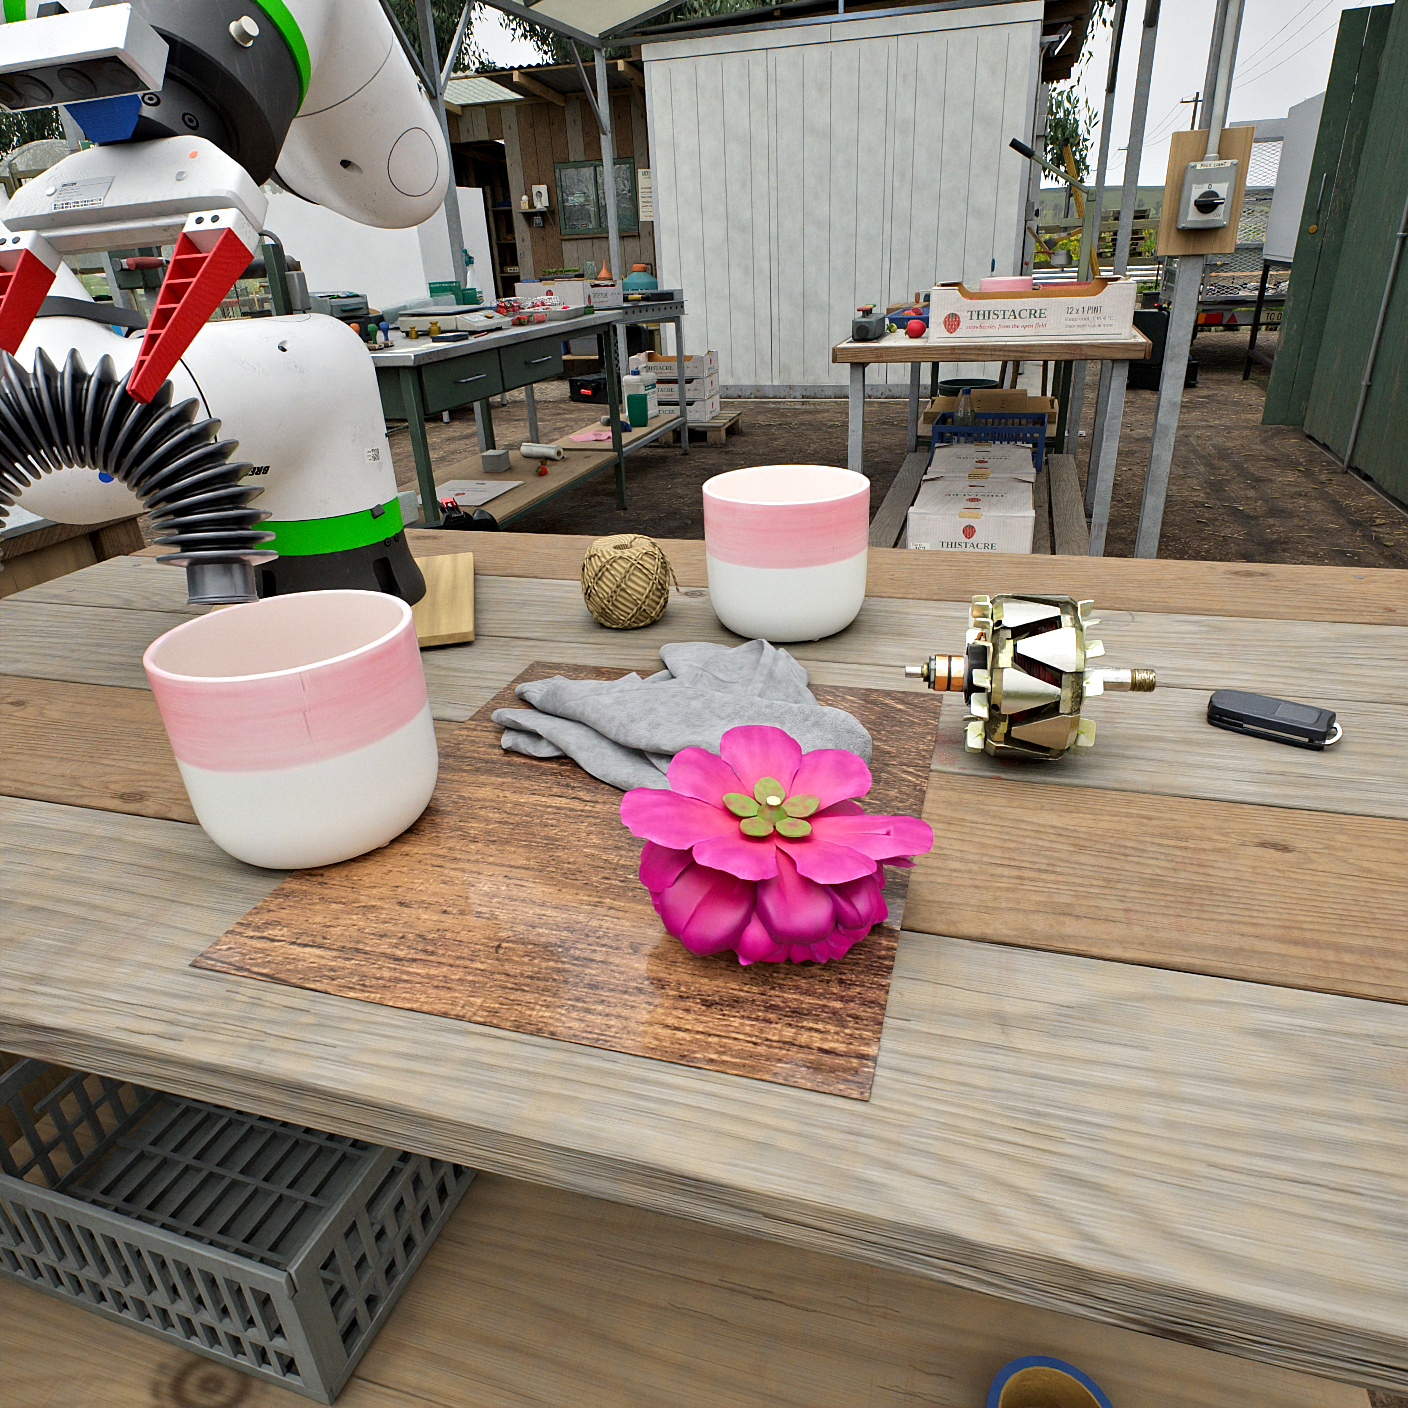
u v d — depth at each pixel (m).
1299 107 6.212
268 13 0.506
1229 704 0.642
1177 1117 0.367
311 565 0.833
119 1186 0.985
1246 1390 0.771
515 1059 0.408
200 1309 0.796
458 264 4.292
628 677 0.692
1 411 0.420
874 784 0.597
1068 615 0.574
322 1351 0.764
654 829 0.435
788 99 6.466
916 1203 0.339
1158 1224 0.328
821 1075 0.392
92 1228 0.780
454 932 0.484
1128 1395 0.771
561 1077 0.398
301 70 0.535
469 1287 0.876
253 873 0.541
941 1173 0.350
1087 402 6.610
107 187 0.475
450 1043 0.418
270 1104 0.416
